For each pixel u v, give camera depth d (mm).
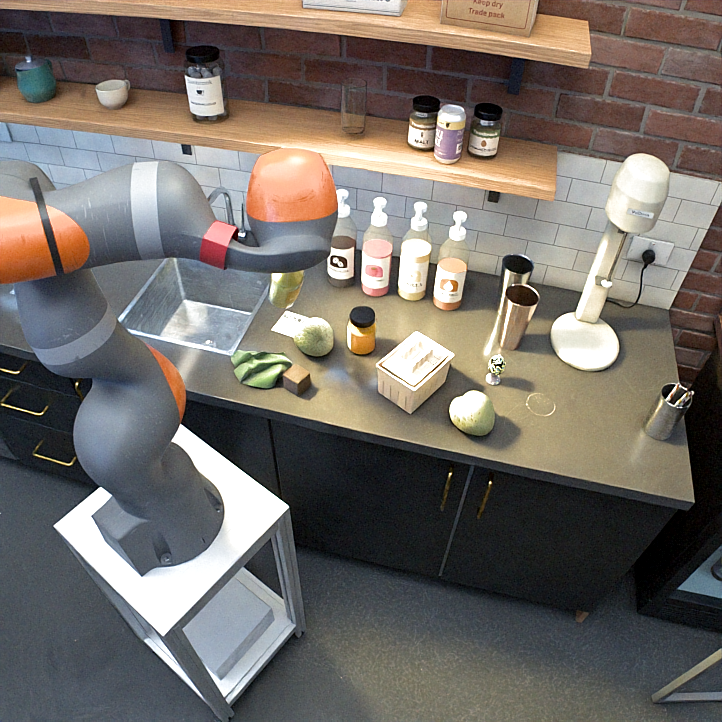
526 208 1687
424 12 1282
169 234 785
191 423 1672
